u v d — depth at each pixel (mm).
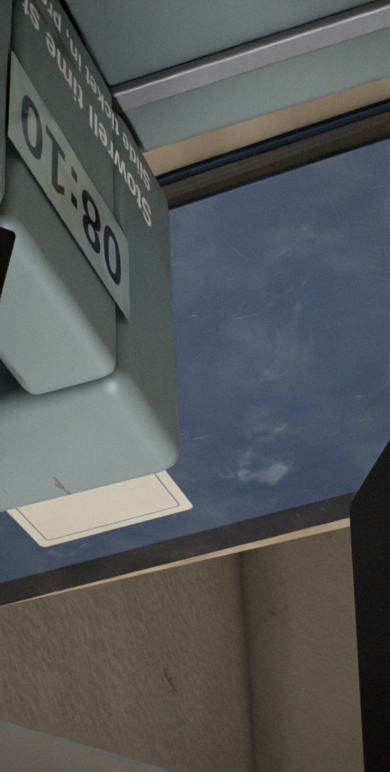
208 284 549
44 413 384
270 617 1479
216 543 689
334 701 1405
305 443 630
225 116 469
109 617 1129
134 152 436
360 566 119
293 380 596
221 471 644
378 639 111
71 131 385
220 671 1362
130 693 1132
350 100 506
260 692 1438
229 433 622
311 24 440
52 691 995
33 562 697
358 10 436
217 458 636
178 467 640
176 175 527
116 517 669
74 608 1067
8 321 355
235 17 439
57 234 355
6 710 922
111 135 419
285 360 585
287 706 1420
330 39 441
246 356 583
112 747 1071
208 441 626
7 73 350
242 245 533
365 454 637
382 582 114
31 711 956
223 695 1353
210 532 682
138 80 454
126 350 385
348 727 1386
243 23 441
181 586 1315
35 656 983
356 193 515
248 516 672
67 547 687
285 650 1453
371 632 113
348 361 587
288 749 1396
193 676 1285
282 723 1412
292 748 1395
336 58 452
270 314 563
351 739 1379
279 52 444
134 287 404
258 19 440
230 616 1436
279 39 442
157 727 1169
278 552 1516
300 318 566
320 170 506
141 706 1147
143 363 395
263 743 1408
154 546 689
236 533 683
